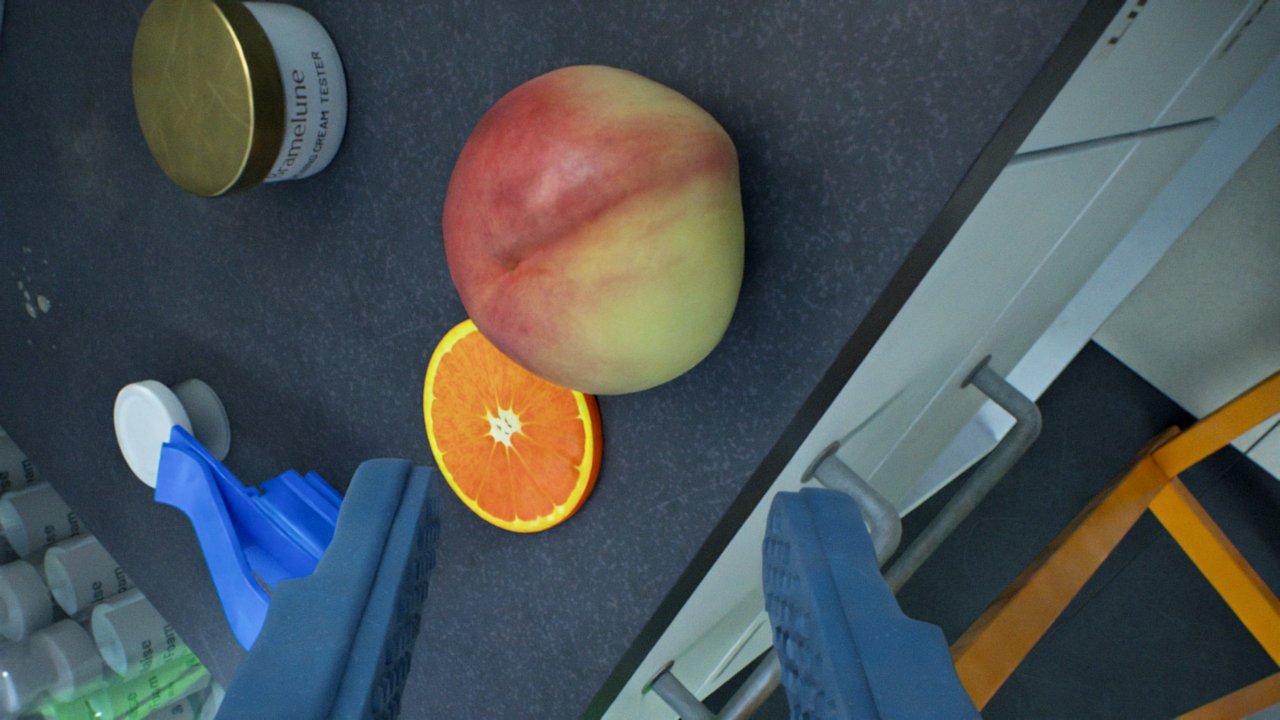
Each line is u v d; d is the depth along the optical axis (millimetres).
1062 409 1169
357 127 398
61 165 518
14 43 511
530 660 429
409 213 396
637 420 363
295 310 449
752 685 458
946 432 618
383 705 125
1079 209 433
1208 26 368
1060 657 1252
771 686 455
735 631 574
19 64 513
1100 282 1020
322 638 121
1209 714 307
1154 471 993
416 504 149
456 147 374
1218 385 1075
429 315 405
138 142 478
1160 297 1082
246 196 446
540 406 379
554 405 375
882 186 292
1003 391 525
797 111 300
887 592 137
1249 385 1060
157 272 498
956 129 277
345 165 408
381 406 436
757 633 646
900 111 284
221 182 382
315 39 385
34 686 636
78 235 527
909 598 1342
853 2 283
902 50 279
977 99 272
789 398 328
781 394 329
